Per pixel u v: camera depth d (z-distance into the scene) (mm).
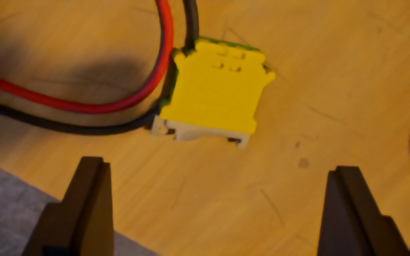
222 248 285
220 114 236
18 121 229
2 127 229
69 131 231
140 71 229
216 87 229
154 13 218
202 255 285
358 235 118
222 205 271
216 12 223
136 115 238
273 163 265
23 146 235
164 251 279
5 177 1231
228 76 228
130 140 244
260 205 276
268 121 253
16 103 225
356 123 263
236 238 284
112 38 219
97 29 217
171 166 254
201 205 269
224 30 227
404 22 241
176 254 281
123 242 1385
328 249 141
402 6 237
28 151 237
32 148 236
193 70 224
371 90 255
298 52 238
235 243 285
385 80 254
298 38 235
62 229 114
